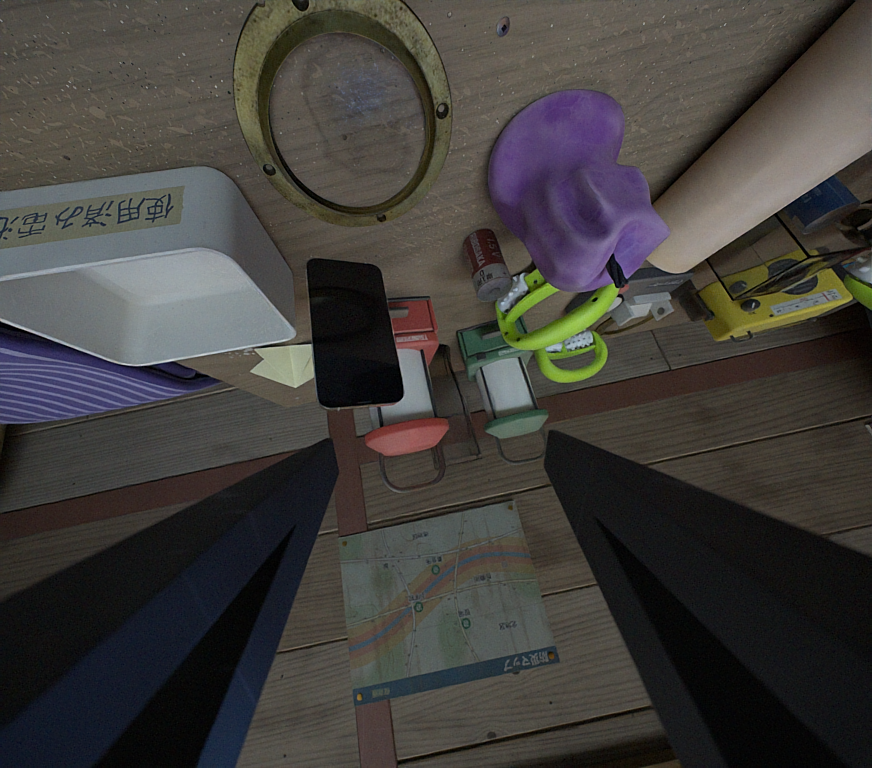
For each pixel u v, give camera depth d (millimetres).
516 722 463
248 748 474
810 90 168
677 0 149
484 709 470
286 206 210
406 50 144
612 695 465
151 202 161
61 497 625
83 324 213
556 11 144
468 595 515
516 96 175
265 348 372
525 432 419
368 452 609
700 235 239
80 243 152
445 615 508
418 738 464
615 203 154
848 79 157
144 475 629
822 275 437
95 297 226
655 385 615
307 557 55
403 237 259
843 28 157
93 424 675
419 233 258
